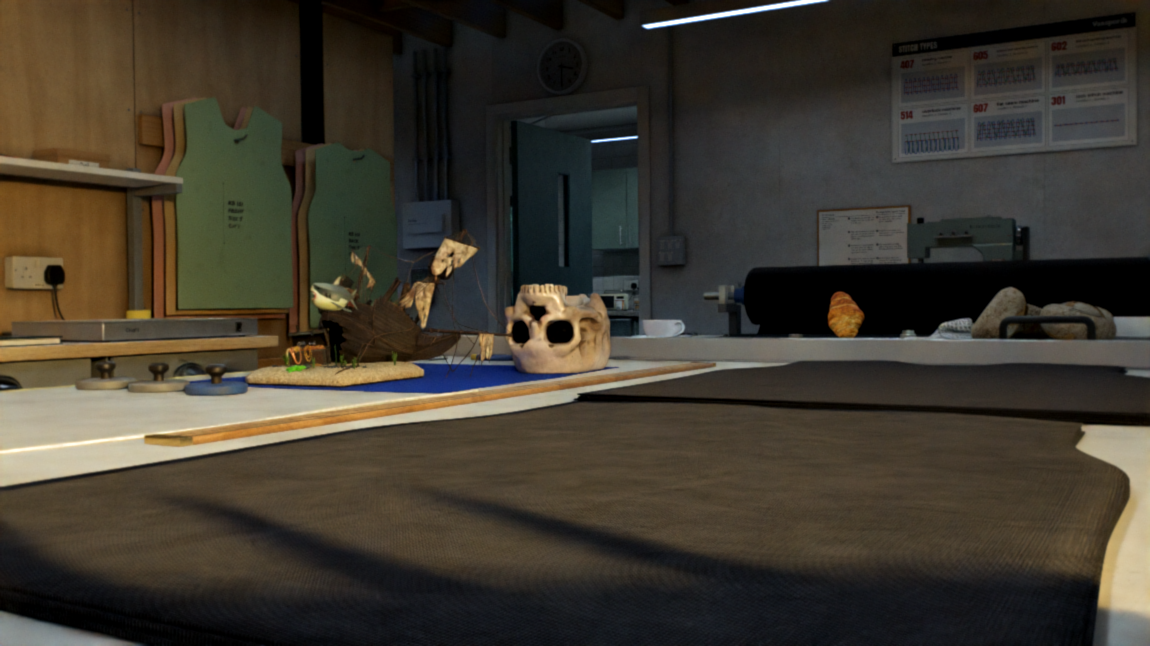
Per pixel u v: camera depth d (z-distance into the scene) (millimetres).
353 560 378
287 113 3742
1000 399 950
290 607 320
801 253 5140
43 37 2938
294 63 3771
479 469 583
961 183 4762
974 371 1322
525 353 1494
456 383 1332
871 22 4946
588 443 686
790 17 5140
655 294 5539
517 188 6107
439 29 6045
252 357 2856
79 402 1127
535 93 5881
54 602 334
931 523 430
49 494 519
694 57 5398
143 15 3222
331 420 892
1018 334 2284
